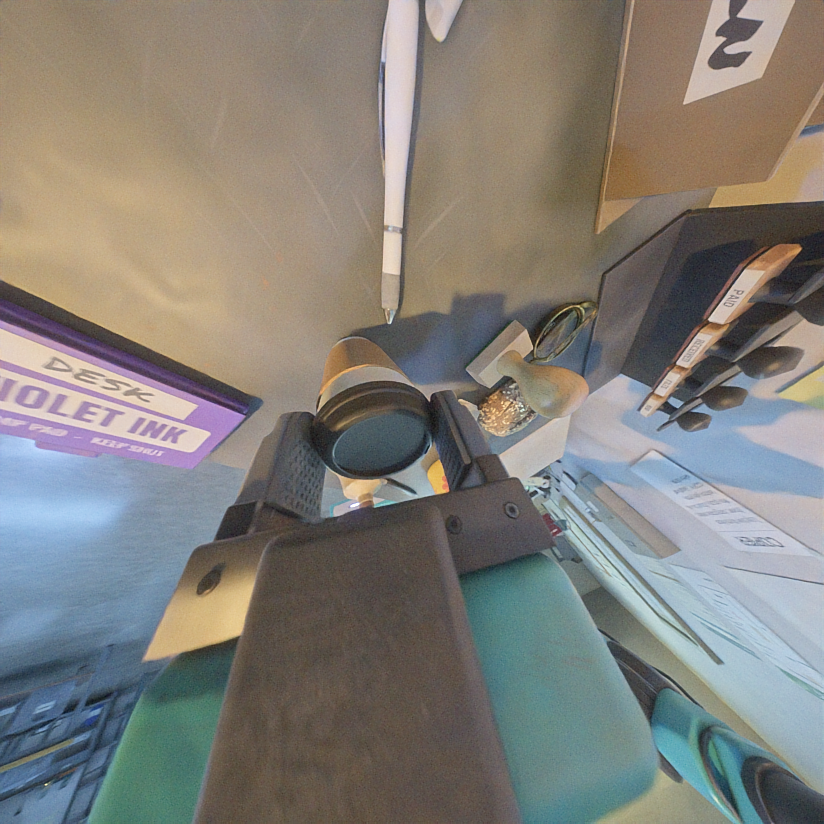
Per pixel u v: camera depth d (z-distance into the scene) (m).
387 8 0.075
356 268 0.127
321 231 0.110
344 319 0.145
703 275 0.204
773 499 0.361
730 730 0.241
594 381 0.361
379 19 0.076
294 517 0.076
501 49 0.091
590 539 2.262
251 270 0.110
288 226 0.104
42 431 0.109
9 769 1.709
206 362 0.131
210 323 0.118
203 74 0.071
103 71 0.064
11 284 0.084
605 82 0.111
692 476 0.483
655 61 0.098
